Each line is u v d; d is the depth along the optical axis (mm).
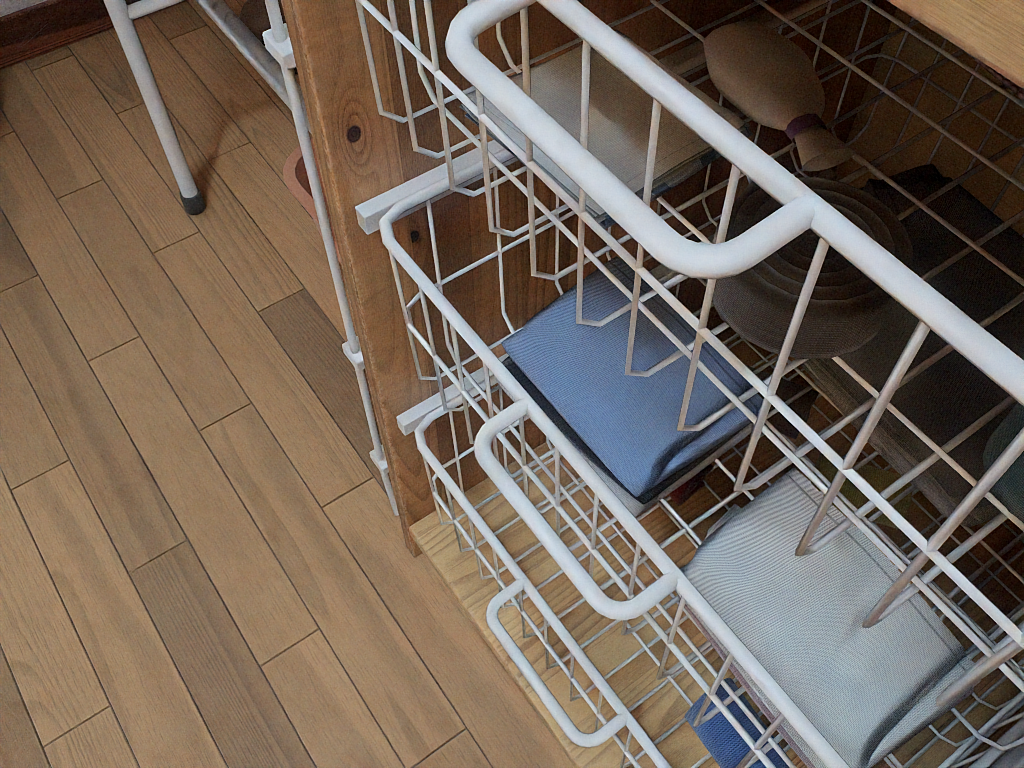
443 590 997
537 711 855
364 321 674
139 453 1092
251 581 1002
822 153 466
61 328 1190
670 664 873
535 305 799
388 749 907
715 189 477
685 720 808
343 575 1006
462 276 706
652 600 441
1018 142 495
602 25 283
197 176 1341
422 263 666
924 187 760
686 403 367
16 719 923
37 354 1167
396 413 786
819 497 621
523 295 776
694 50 671
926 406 643
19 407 1124
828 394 689
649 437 628
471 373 813
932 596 353
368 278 642
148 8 1063
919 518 956
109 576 1005
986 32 145
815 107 485
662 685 824
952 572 276
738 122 482
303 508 1050
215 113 1416
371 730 917
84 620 978
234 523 1040
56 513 1046
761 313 402
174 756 904
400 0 499
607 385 652
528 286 771
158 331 1187
